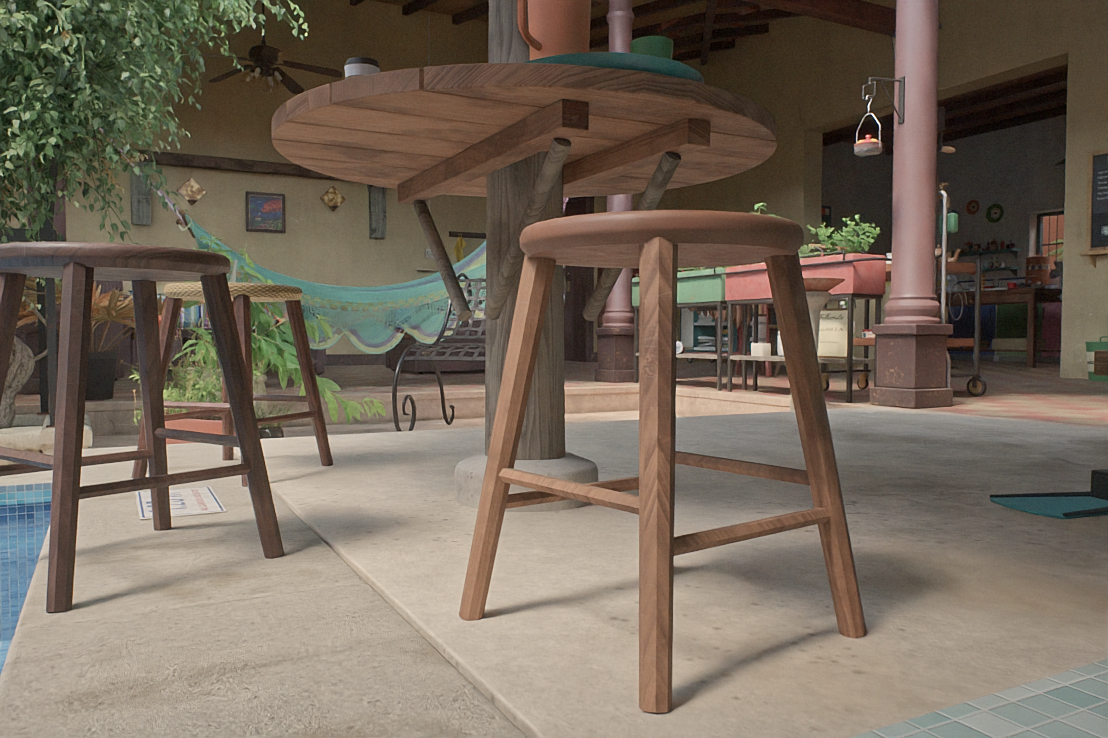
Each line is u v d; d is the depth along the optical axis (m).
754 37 10.337
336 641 0.931
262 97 9.164
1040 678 0.831
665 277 0.808
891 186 13.729
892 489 1.861
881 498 1.757
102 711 0.756
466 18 9.737
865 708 0.764
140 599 1.079
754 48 10.340
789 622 0.993
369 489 1.851
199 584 1.145
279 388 5.418
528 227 0.914
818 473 0.939
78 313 1.080
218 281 1.249
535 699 0.781
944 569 1.221
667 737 0.708
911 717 0.746
